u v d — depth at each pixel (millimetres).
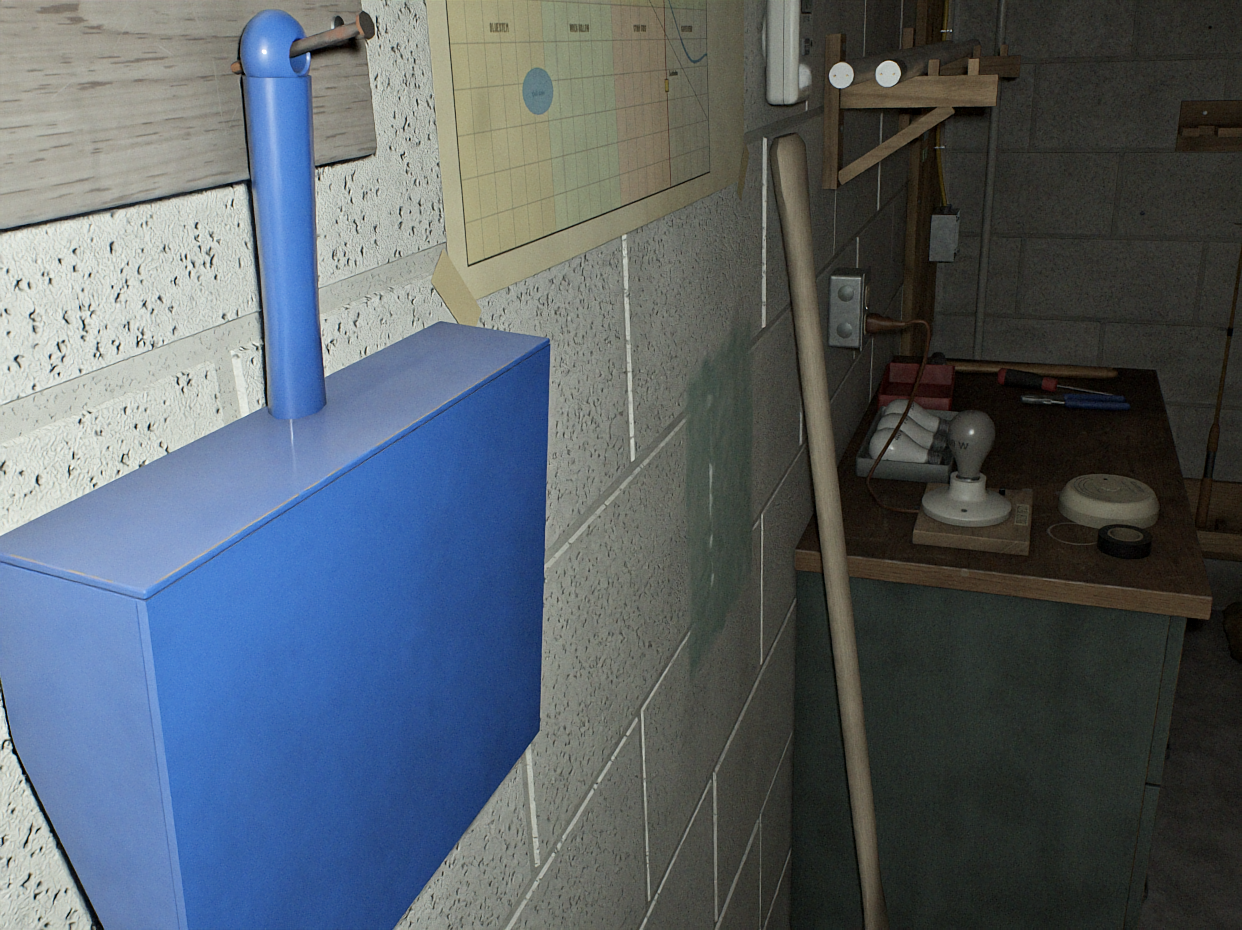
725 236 1011
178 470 346
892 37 1882
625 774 878
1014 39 2640
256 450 363
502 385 457
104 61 313
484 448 452
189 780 309
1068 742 1417
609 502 789
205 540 305
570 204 666
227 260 399
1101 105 2626
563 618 726
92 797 314
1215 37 2502
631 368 807
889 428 1662
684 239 898
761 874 1443
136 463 367
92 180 312
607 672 815
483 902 650
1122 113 2616
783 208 1127
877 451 1652
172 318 376
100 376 352
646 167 783
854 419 1852
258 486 338
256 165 358
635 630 867
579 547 742
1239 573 2884
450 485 429
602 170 708
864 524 1497
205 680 308
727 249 1022
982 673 1425
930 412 1834
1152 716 1368
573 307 696
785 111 1187
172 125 339
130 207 355
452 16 522
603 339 749
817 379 1196
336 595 365
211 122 354
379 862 429
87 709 302
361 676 390
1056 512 1509
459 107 536
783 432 1324
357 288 480
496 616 495
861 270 1519
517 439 482
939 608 1415
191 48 343
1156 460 1670
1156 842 2122
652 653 914
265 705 337
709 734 1120
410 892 461
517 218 603
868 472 1645
